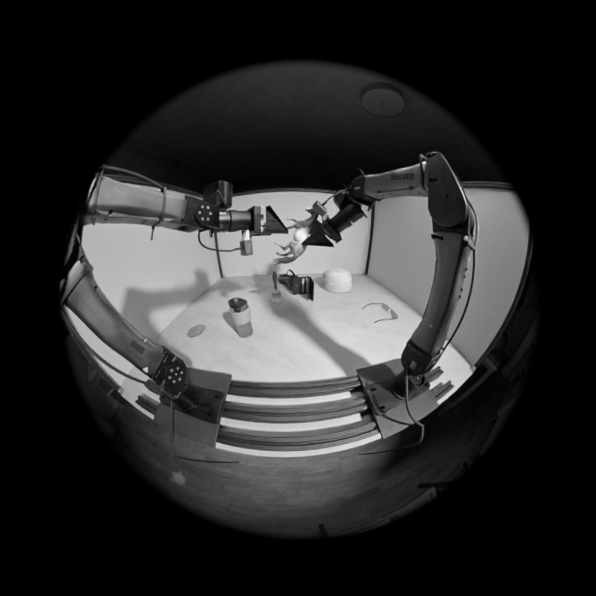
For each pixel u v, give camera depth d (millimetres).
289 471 426
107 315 52
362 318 565
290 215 909
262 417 202
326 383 280
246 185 2608
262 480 341
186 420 148
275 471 418
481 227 160
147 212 85
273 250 1030
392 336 448
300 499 225
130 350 82
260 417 202
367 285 927
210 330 475
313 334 482
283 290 828
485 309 196
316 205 320
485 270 187
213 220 208
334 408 223
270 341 446
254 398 263
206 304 663
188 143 598
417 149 660
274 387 270
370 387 243
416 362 176
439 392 188
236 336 458
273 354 396
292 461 498
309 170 2204
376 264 999
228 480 280
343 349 413
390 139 718
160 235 379
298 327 517
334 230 369
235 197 791
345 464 449
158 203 95
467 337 271
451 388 177
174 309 522
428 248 477
